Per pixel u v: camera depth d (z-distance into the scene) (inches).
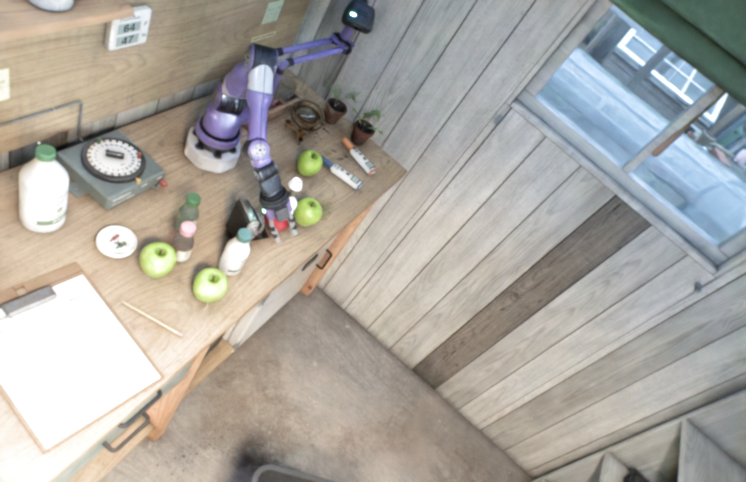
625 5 51.21
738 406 66.83
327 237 59.44
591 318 73.82
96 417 37.91
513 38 61.11
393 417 89.64
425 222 79.86
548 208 69.10
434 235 80.20
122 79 50.39
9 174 46.24
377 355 95.87
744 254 60.27
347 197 65.09
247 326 76.43
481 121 67.87
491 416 93.03
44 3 34.38
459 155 71.72
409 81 70.08
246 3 57.91
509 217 72.53
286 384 84.22
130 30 45.38
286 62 56.57
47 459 35.28
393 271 87.84
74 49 43.17
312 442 80.45
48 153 39.57
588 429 83.67
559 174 66.20
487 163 70.28
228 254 48.29
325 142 69.64
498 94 65.12
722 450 70.63
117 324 42.55
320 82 76.99
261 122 45.10
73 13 35.89
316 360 89.39
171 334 44.32
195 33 54.41
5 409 35.88
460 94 67.50
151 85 54.62
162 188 52.94
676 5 49.21
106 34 44.42
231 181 57.81
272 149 64.03
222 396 78.31
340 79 75.10
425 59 67.53
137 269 46.43
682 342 68.92
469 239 77.46
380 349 96.99
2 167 47.04
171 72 55.81
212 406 76.71
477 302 82.34
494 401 90.87
